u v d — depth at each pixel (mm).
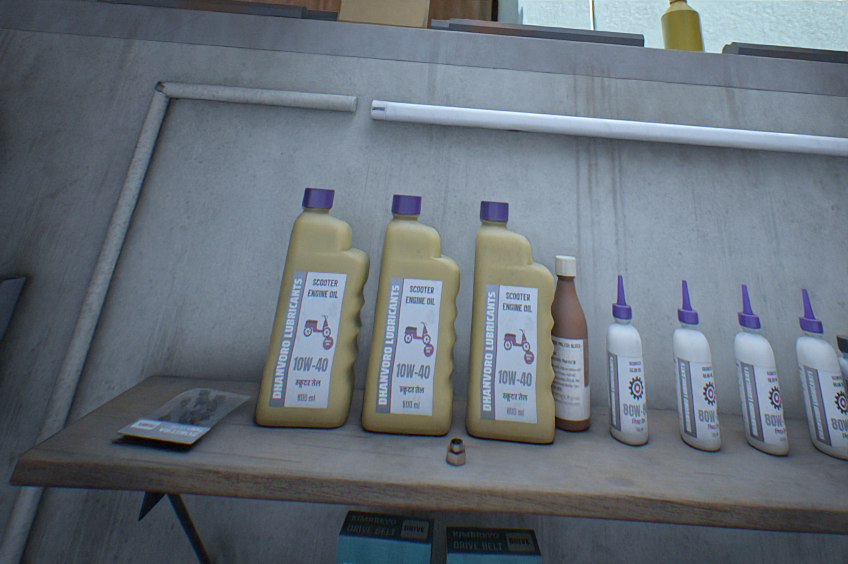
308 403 493
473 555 445
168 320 613
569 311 571
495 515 555
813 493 439
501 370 513
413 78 758
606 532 554
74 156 686
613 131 712
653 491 424
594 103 757
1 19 761
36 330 602
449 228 674
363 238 663
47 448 420
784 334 644
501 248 562
